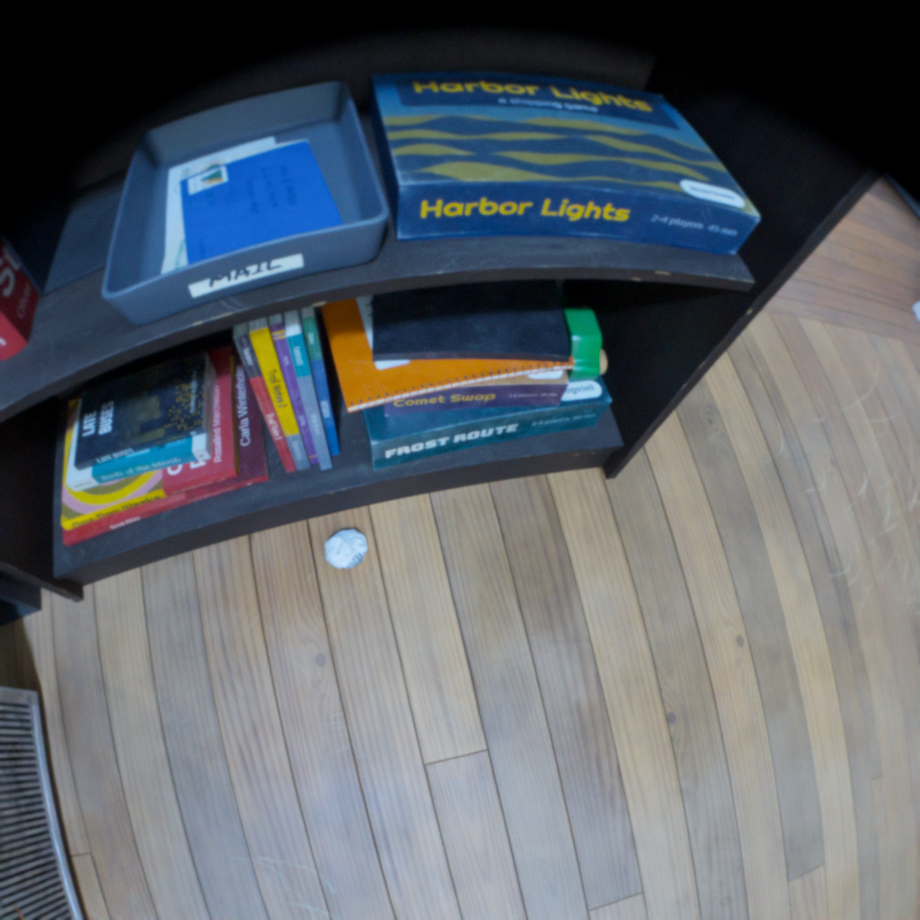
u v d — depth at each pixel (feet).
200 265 0.849
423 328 1.769
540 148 0.919
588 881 2.451
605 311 2.075
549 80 0.969
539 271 1.119
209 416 1.943
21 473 1.723
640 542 2.605
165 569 2.343
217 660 2.343
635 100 0.998
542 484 2.573
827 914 2.587
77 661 2.257
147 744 2.275
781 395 2.815
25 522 1.764
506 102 0.933
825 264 3.064
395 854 2.367
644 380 1.986
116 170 0.997
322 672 2.393
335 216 1.023
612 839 2.478
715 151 1.027
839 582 2.745
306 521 2.436
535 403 2.021
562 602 2.536
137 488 1.939
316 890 2.314
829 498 2.788
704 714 2.575
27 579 1.812
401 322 1.762
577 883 2.445
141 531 2.056
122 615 2.302
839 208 0.778
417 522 2.490
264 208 1.006
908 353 3.098
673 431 2.686
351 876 2.338
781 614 2.673
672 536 2.638
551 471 2.552
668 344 1.738
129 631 2.302
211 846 2.275
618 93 0.995
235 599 2.372
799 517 2.744
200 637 2.341
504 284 1.823
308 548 2.427
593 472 2.609
